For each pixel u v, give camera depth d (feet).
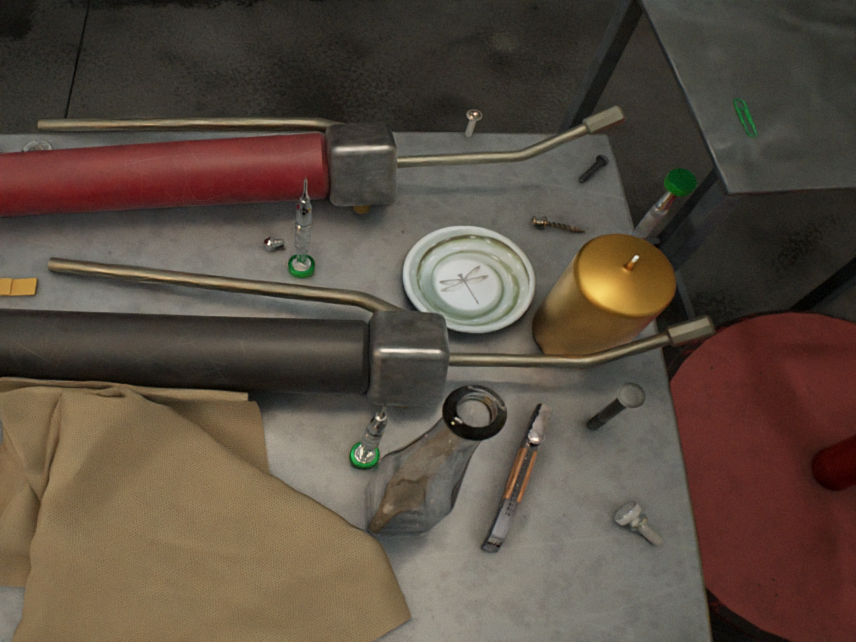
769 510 2.343
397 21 6.539
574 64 6.308
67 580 1.667
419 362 1.734
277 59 6.319
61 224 2.198
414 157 2.101
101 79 6.224
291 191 2.067
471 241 2.113
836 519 2.316
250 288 1.990
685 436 2.480
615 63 3.111
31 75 6.256
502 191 2.249
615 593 1.691
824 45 2.626
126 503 1.768
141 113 6.045
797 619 2.161
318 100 6.101
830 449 2.334
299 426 1.908
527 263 2.044
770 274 5.320
